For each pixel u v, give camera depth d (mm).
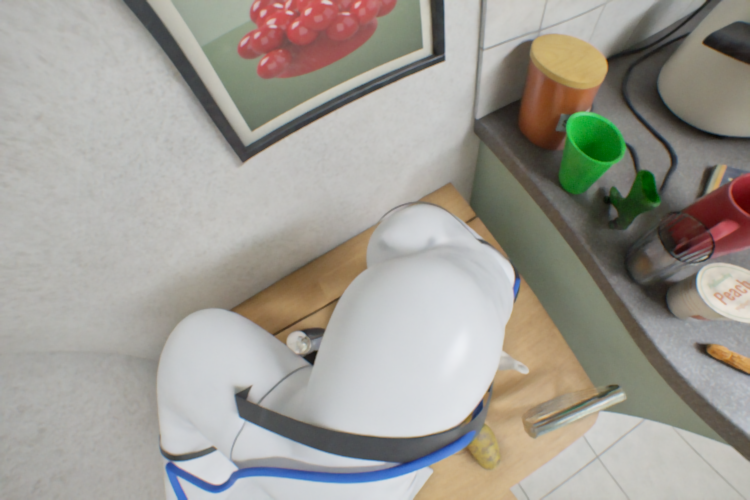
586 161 375
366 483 124
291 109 347
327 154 445
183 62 229
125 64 218
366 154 487
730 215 331
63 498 374
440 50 367
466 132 568
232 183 393
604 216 443
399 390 119
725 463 980
